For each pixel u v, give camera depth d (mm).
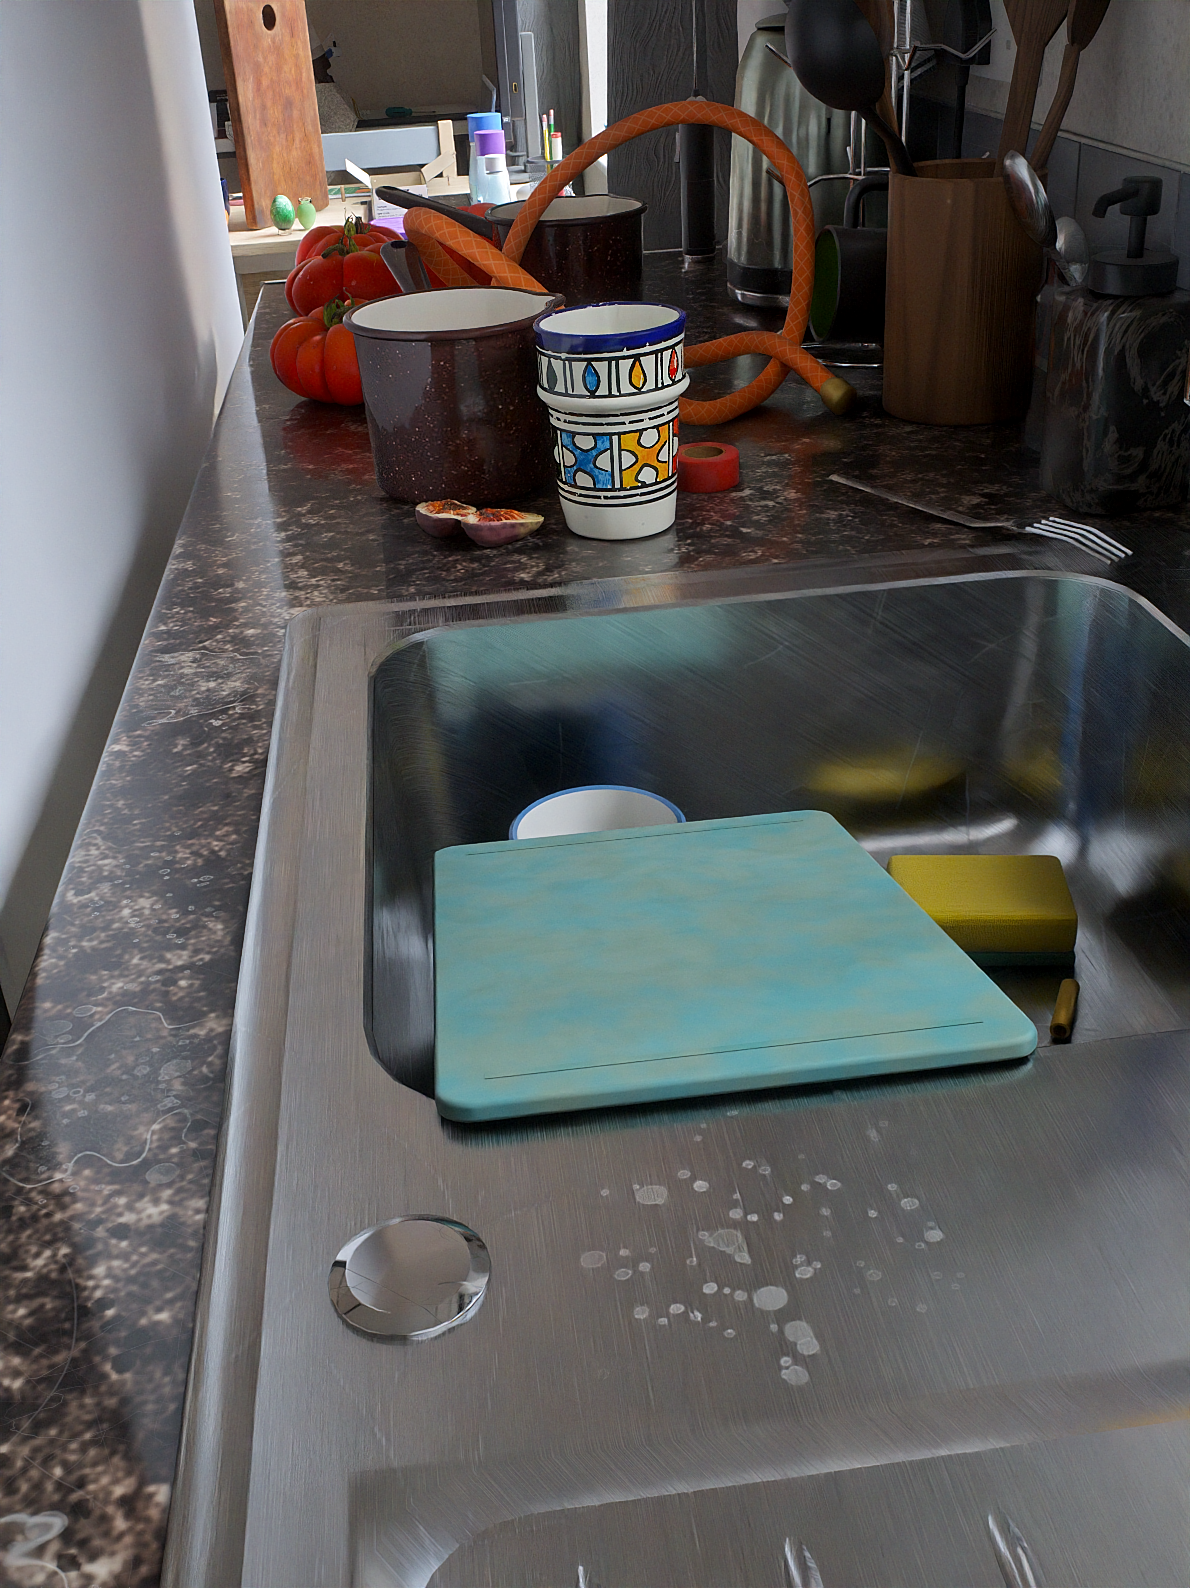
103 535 953
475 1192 429
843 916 577
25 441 789
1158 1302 382
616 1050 476
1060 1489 346
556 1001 518
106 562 953
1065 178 1091
